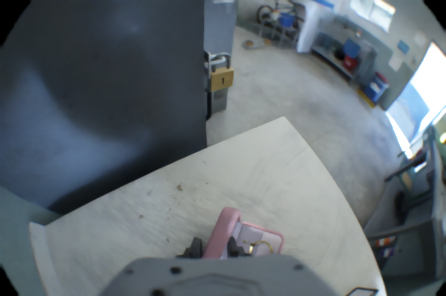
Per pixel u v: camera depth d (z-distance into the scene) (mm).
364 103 1973
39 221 145
